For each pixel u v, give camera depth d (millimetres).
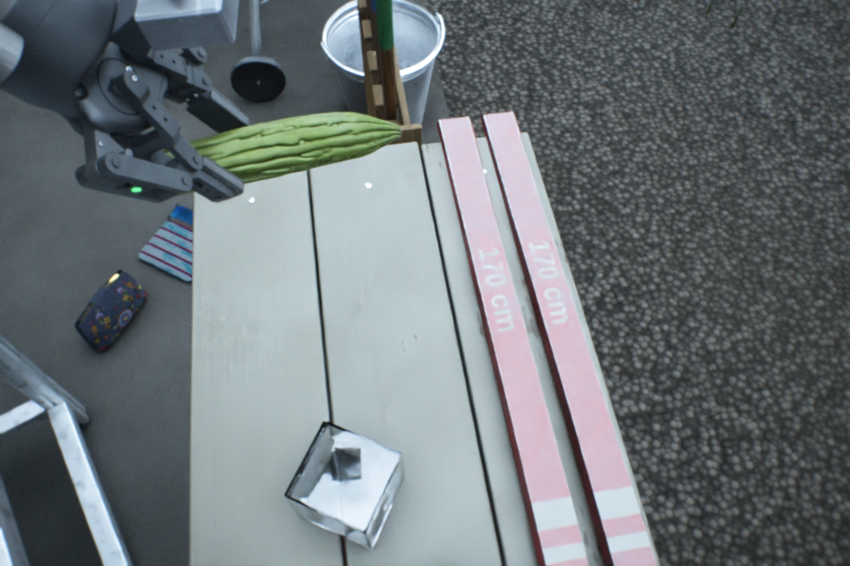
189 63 430
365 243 826
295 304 784
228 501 672
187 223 1716
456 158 883
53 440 1450
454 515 665
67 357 1548
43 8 310
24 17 306
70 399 1397
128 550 1338
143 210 1758
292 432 708
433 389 732
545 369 743
